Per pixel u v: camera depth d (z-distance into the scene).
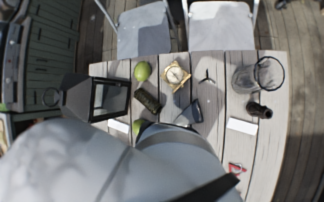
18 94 0.896
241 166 0.407
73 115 0.341
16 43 0.839
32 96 1.069
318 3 0.672
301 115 0.869
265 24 0.941
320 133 0.786
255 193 0.394
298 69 0.865
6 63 0.775
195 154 0.072
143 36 0.818
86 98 0.337
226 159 0.431
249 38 0.627
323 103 0.774
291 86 0.899
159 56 0.494
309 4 0.730
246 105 0.405
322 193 0.633
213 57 0.435
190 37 0.729
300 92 0.869
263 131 0.389
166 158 0.066
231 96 0.422
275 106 0.374
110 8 1.432
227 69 0.422
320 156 0.771
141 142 0.101
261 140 0.391
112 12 1.423
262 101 0.389
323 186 0.645
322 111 0.780
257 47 0.983
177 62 0.455
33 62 1.044
